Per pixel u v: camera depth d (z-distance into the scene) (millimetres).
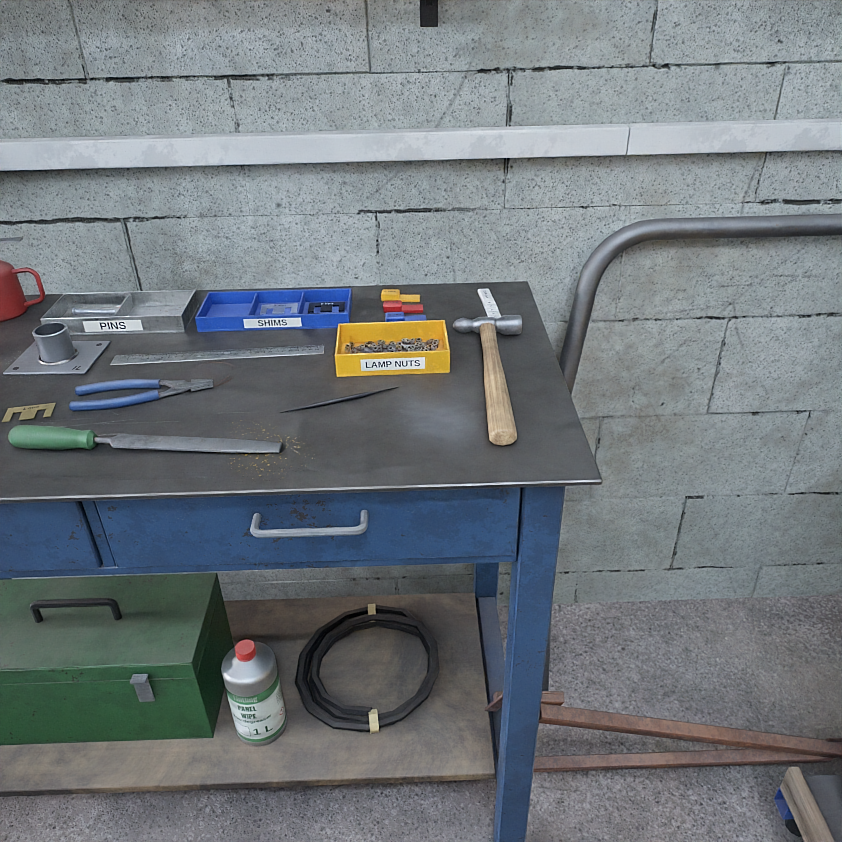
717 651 1743
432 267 1374
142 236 1326
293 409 970
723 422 1583
